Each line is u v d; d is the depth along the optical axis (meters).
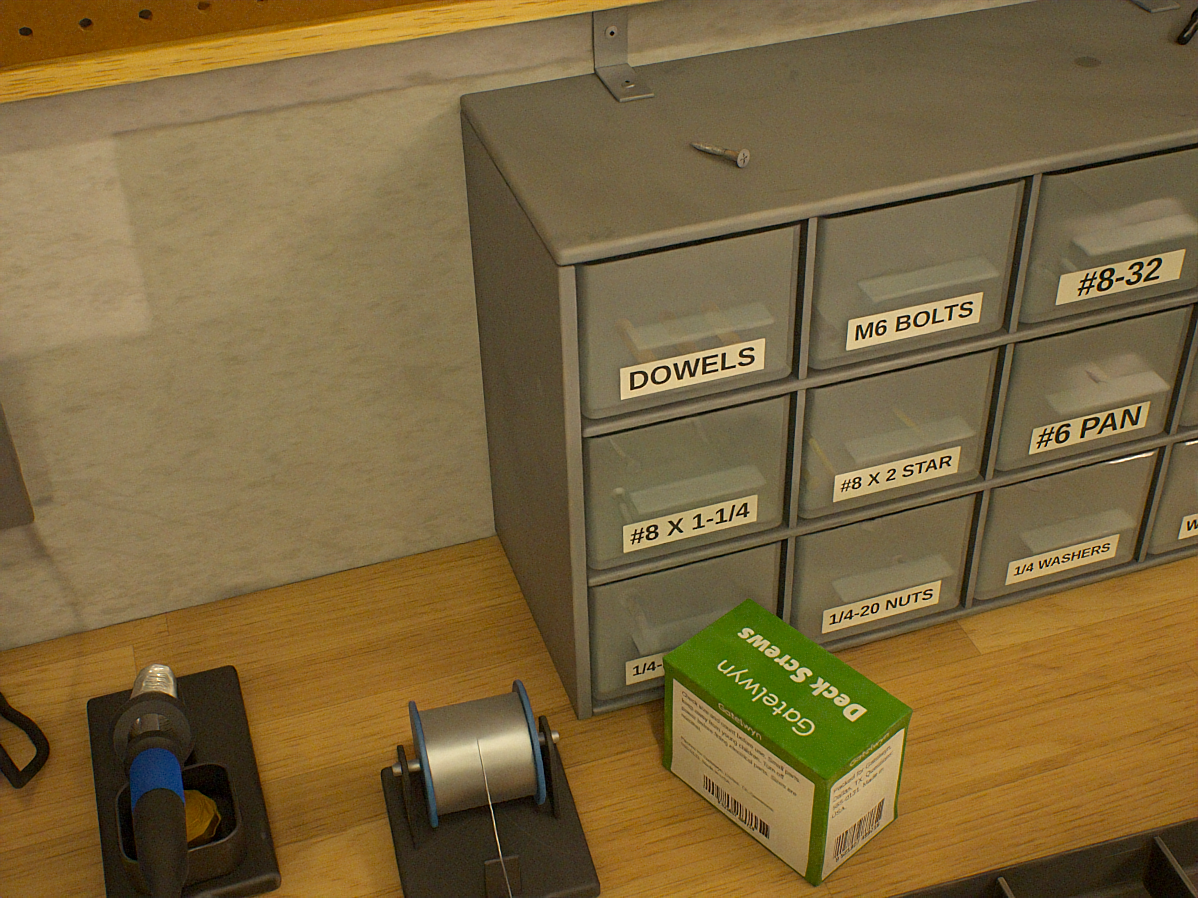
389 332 0.853
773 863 0.759
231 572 0.913
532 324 0.734
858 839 0.757
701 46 0.813
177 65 0.698
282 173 0.780
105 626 0.906
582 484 0.738
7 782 0.811
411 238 0.824
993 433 0.810
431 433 0.901
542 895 0.734
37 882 0.760
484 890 0.736
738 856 0.763
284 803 0.795
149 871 0.586
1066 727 0.822
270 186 0.782
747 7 0.809
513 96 0.780
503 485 0.896
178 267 0.791
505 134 0.748
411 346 0.863
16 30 0.675
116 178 0.754
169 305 0.801
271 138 0.767
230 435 0.858
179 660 0.877
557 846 0.755
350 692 0.855
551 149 0.734
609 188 0.703
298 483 0.891
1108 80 0.779
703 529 0.781
